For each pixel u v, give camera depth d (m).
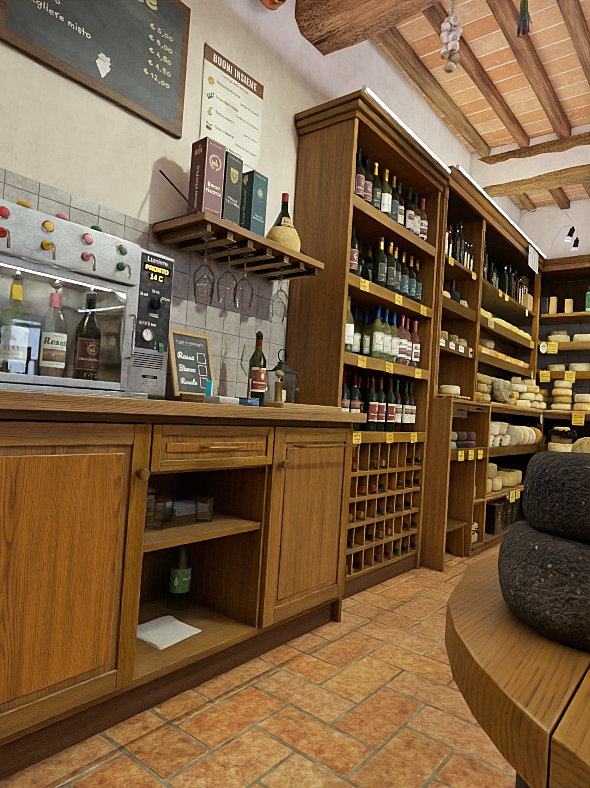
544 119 3.915
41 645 1.241
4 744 1.227
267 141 2.495
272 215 2.539
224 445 1.683
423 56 3.316
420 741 1.473
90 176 1.806
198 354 2.088
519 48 3.090
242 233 1.963
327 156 2.547
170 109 2.029
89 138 1.799
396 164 2.899
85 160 1.791
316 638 2.095
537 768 0.227
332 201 2.511
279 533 1.918
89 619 1.335
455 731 1.531
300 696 1.664
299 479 1.992
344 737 1.469
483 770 1.368
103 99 1.835
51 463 1.246
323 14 2.561
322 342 2.496
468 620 0.340
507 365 4.373
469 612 0.354
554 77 3.433
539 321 5.196
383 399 2.863
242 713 1.552
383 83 3.311
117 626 1.405
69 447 1.285
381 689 1.739
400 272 2.967
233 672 1.787
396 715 1.593
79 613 1.313
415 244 2.980
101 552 1.355
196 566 2.059
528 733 0.234
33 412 1.226
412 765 1.370
